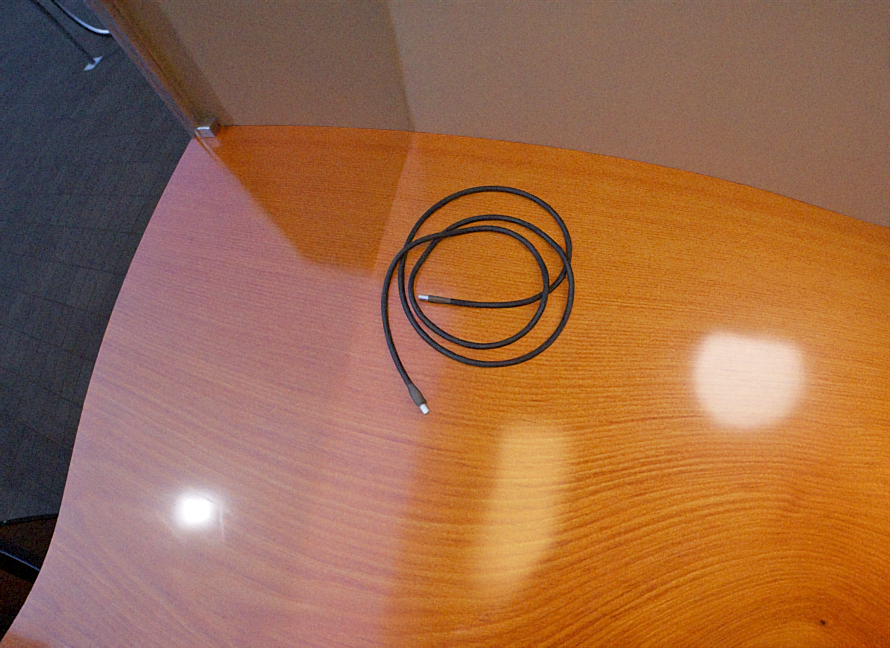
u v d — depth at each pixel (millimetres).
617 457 462
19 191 1942
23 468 1340
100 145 1944
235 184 645
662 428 467
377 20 456
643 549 422
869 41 309
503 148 619
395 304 549
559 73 483
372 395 512
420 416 499
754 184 557
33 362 1511
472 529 450
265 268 585
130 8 442
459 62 500
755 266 522
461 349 522
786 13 309
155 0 430
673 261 535
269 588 440
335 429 501
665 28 379
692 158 554
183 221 632
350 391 516
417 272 554
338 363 529
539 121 570
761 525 410
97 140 1967
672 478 446
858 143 409
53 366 1492
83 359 1487
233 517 472
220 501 480
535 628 404
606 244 552
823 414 442
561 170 597
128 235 1675
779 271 516
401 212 595
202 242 613
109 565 453
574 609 407
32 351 1532
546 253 555
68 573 450
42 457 1351
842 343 470
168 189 661
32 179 1960
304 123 667
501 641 402
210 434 511
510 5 407
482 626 410
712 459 447
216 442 507
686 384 481
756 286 512
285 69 553
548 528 443
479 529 449
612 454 463
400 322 540
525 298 531
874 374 448
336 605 430
